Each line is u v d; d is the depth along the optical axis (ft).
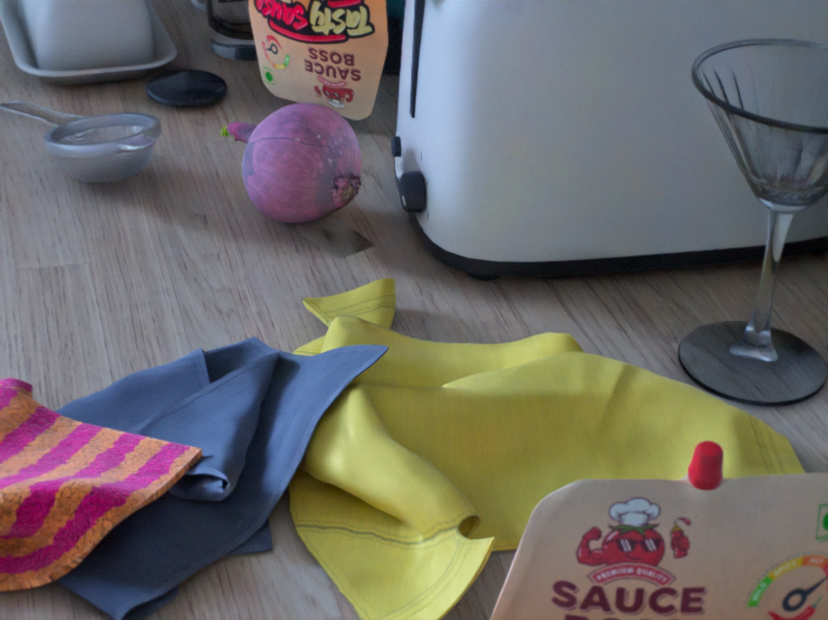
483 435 2.324
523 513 2.224
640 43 2.587
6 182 3.070
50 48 3.456
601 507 1.297
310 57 3.260
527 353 2.522
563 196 2.710
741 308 2.769
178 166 3.165
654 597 1.326
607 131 2.659
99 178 3.012
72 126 3.126
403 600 2.053
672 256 2.829
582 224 2.748
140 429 2.305
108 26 3.468
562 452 2.337
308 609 2.047
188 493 2.185
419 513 2.114
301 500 2.230
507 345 2.588
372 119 3.406
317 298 2.653
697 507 1.302
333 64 3.243
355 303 2.654
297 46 3.263
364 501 2.234
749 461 2.297
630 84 2.622
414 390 2.330
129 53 3.515
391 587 2.077
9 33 3.611
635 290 2.808
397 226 2.981
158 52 3.617
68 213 2.970
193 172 3.144
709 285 2.836
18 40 3.607
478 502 2.241
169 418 2.335
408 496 2.122
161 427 2.312
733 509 1.309
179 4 3.969
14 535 2.090
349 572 2.100
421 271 2.835
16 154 3.180
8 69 3.558
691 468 1.290
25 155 3.178
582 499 1.291
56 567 2.048
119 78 3.513
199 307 2.693
